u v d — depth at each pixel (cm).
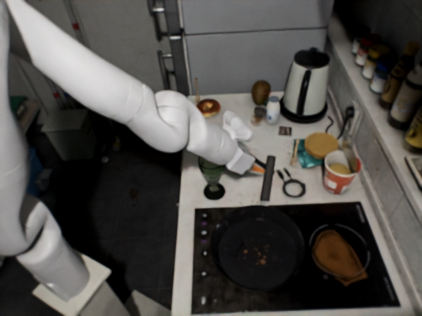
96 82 41.8
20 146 43.4
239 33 121.1
